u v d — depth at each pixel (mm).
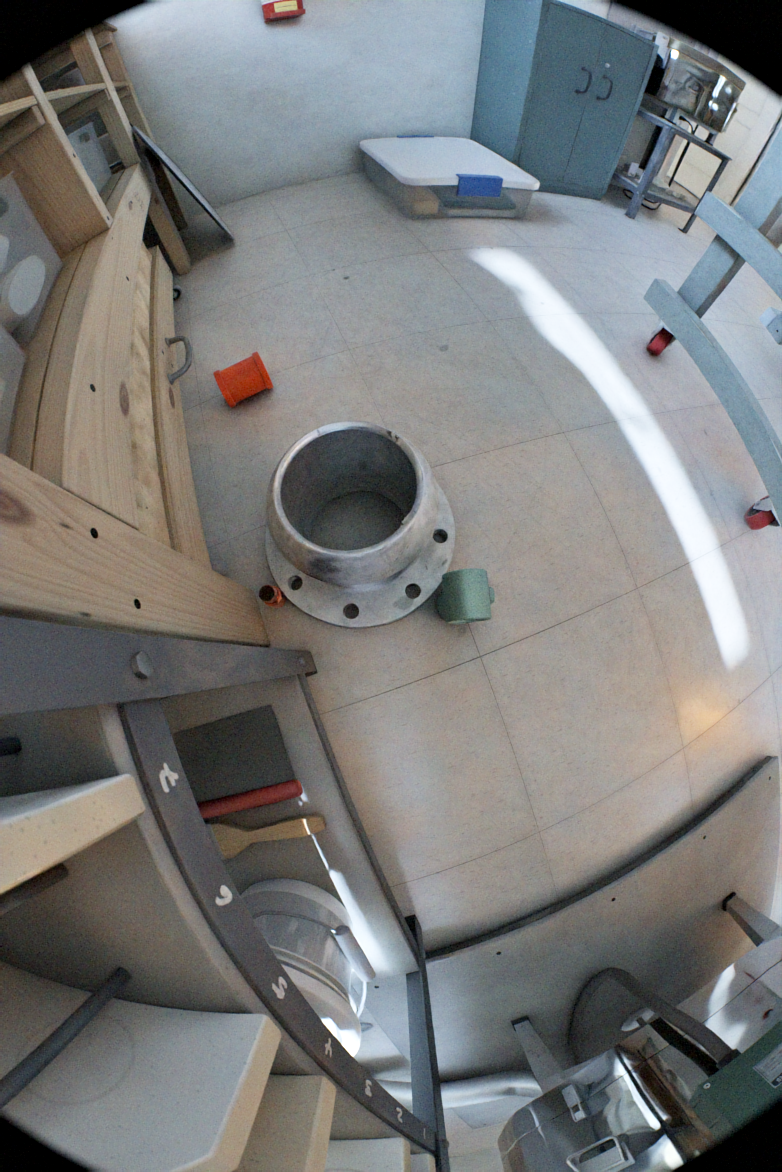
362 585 525
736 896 382
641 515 568
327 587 537
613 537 563
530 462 585
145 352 437
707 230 815
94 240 246
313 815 402
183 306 676
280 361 630
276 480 396
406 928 397
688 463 585
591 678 529
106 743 114
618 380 615
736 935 372
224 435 606
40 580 147
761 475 438
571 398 607
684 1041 136
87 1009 60
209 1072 54
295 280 674
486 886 481
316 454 442
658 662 529
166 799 128
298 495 472
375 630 548
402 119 582
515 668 535
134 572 247
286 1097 66
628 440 592
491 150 659
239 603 471
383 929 377
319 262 684
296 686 430
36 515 152
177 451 482
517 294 656
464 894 480
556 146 550
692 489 576
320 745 421
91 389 226
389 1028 390
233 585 470
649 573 552
